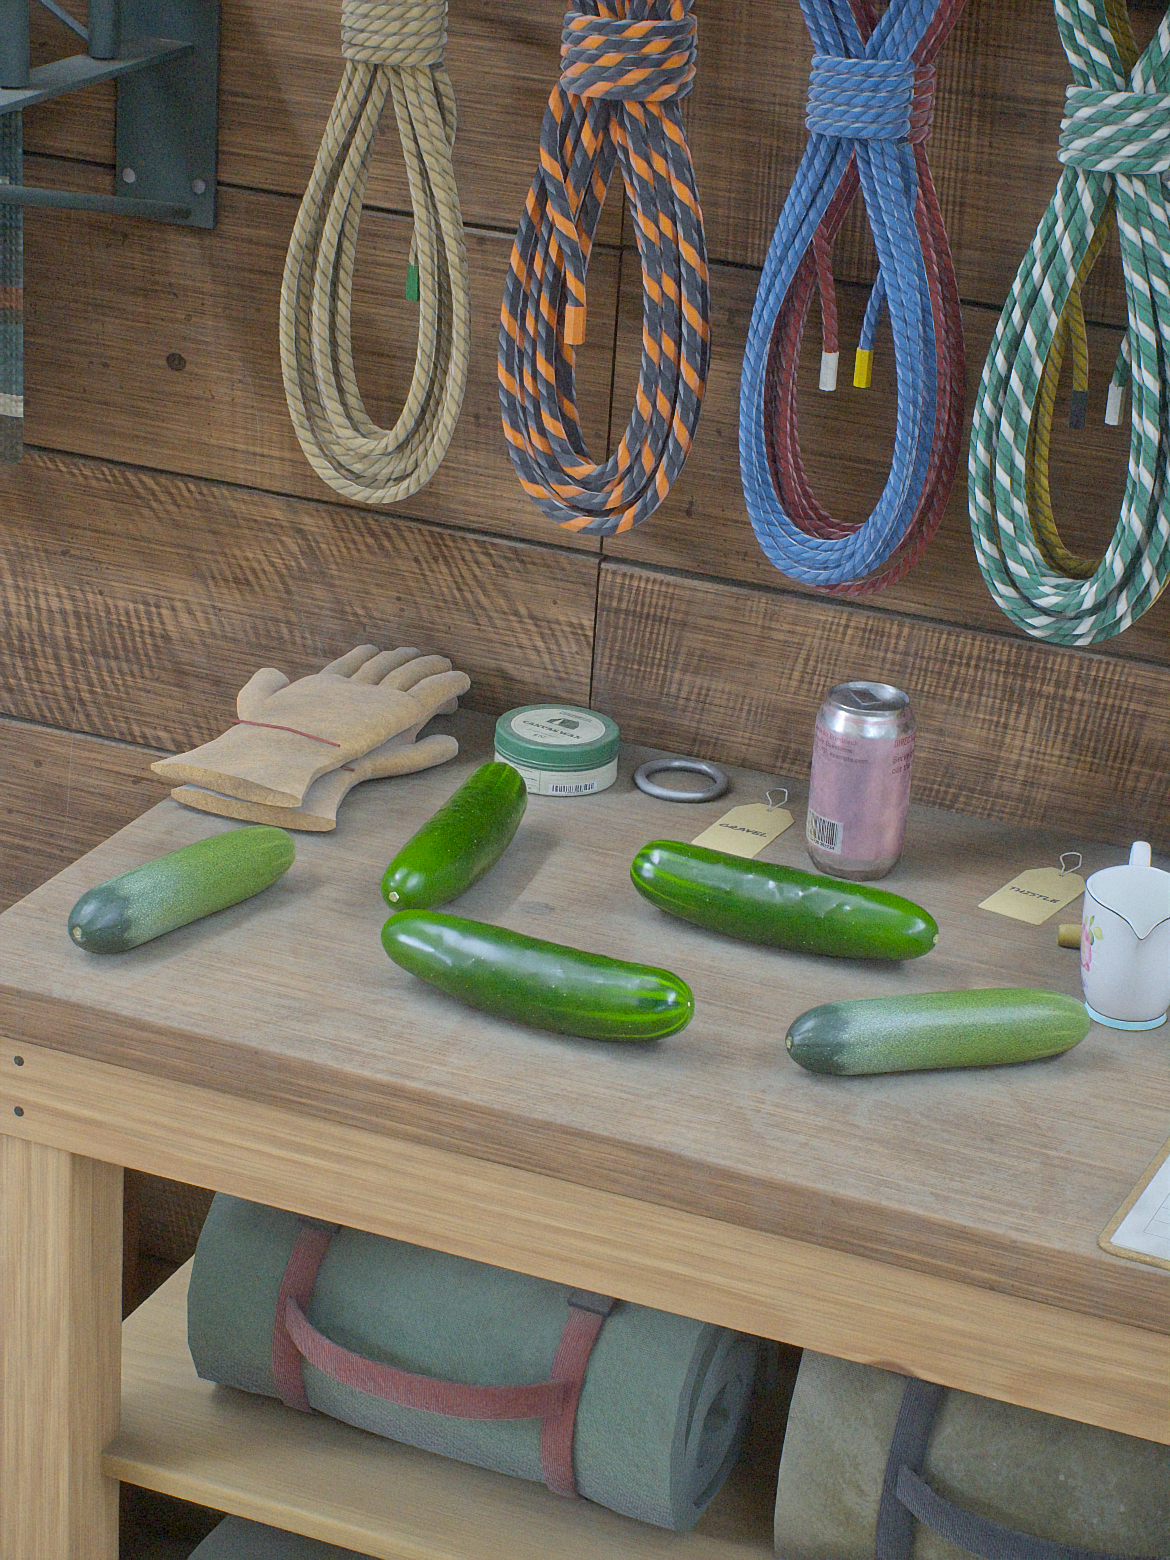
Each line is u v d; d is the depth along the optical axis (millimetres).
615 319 2435
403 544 2557
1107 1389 1940
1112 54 2061
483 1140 2022
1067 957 2245
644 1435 2195
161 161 2519
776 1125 2011
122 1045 2098
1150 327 2096
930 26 2138
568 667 2539
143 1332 2431
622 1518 2262
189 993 2119
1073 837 2428
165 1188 2841
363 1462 2302
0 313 2537
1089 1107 2055
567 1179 2009
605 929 2240
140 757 2708
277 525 2592
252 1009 2105
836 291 2366
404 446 2377
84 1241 2209
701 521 2462
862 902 2188
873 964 2217
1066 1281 1907
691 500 2459
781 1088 2053
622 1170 1992
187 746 2688
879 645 2439
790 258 2174
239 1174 2119
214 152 2501
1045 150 2277
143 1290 2887
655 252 2222
